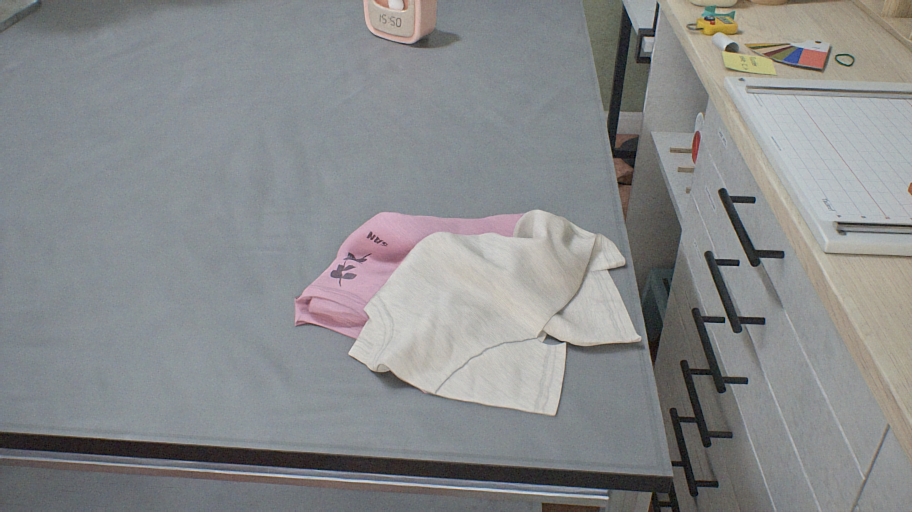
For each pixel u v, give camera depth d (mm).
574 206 980
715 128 1285
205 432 666
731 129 1132
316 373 727
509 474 651
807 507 889
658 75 1799
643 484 647
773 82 1190
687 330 1403
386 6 1421
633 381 729
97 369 725
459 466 650
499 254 813
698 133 1718
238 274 848
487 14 1568
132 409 685
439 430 675
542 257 814
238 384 713
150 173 1020
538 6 1617
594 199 995
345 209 960
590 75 1325
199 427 671
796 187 931
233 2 1589
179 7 1556
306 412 688
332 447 656
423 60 1361
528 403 700
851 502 790
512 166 1060
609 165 1069
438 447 659
